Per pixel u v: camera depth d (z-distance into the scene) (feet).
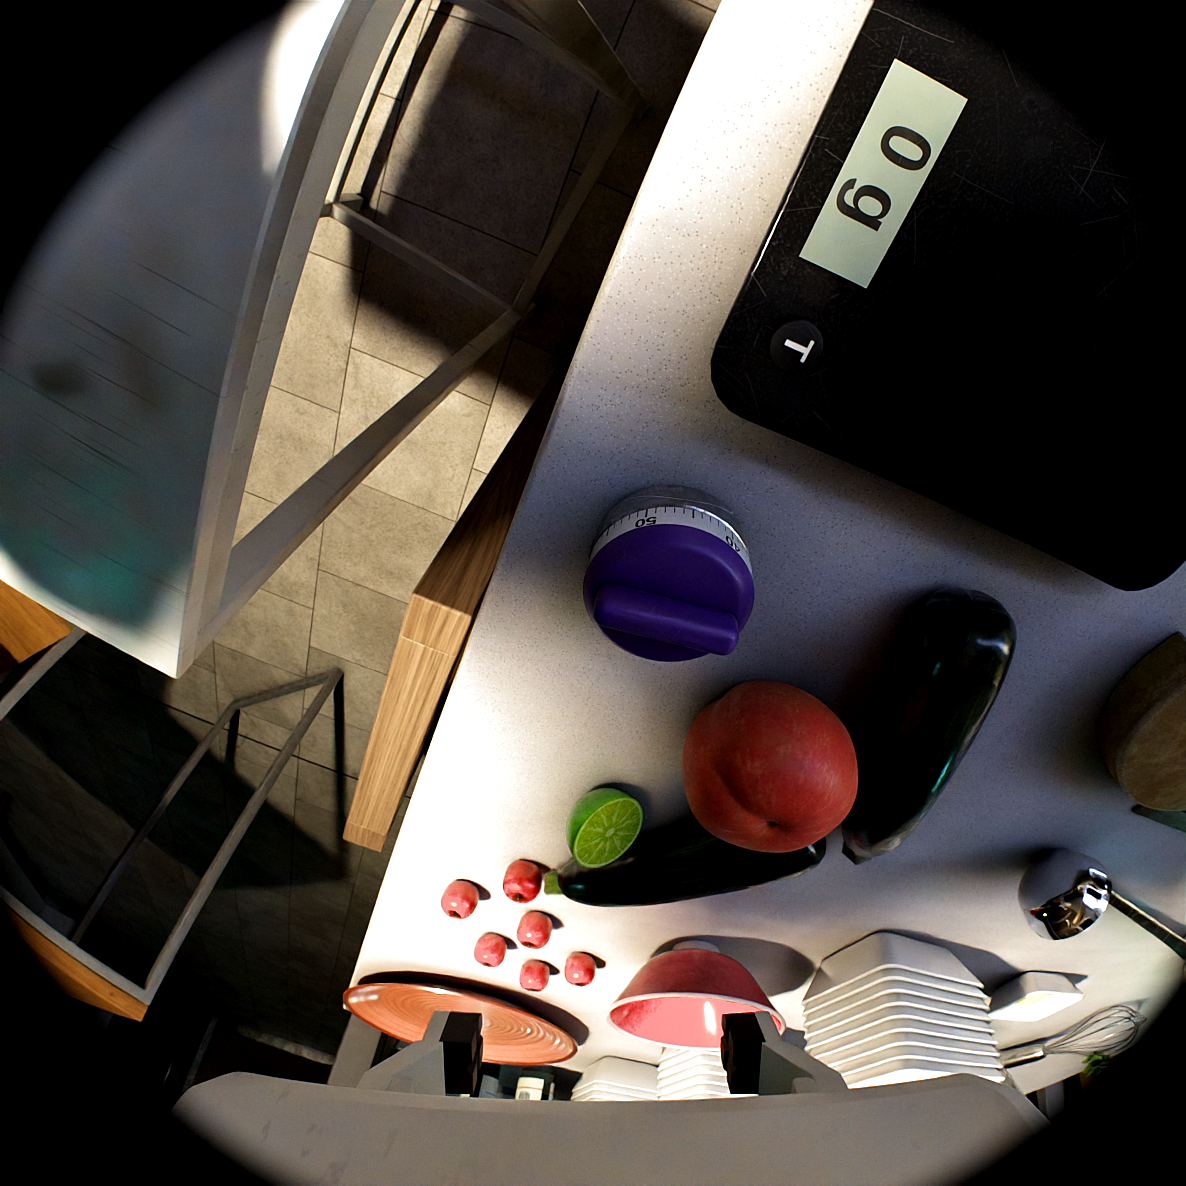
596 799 1.172
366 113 2.595
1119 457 0.656
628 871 1.255
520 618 0.988
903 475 0.707
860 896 1.427
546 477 0.826
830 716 0.898
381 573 4.853
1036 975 1.623
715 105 0.550
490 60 2.730
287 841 7.967
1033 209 0.519
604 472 0.812
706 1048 1.661
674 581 0.732
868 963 1.441
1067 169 0.490
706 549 0.707
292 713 6.139
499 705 1.126
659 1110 0.405
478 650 1.044
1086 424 0.639
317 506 1.425
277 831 7.826
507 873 1.435
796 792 0.819
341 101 0.557
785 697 0.898
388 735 1.975
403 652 1.725
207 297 0.619
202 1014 16.893
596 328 0.700
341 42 0.479
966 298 0.580
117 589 0.918
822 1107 0.400
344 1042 7.183
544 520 0.868
